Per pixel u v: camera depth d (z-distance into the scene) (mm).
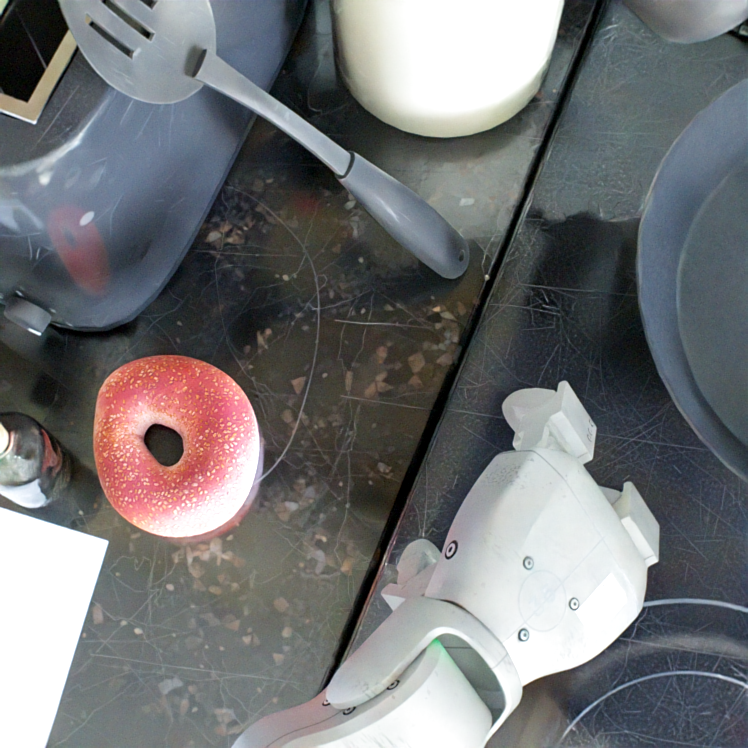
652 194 693
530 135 763
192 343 738
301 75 774
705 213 738
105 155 584
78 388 733
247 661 697
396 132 764
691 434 714
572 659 548
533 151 760
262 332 738
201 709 691
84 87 567
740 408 712
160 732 689
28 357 738
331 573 707
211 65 580
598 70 765
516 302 733
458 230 750
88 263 643
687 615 692
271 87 773
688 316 724
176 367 711
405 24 643
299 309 741
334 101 770
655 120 757
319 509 715
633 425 716
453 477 711
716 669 685
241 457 697
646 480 709
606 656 688
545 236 742
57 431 727
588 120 758
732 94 708
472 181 757
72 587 707
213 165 720
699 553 699
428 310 739
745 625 690
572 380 722
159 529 696
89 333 740
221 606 704
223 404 702
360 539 711
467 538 542
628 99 760
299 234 751
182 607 704
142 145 612
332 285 744
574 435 589
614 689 684
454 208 753
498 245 747
